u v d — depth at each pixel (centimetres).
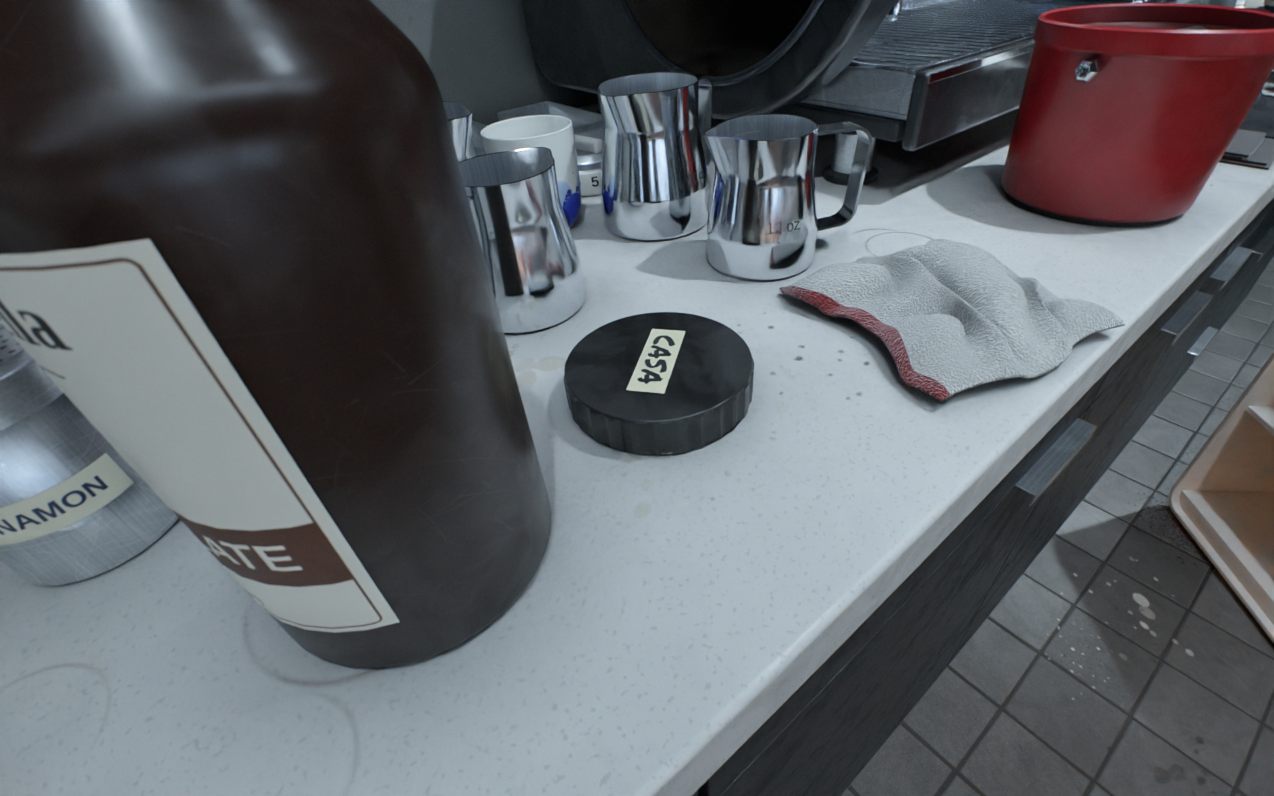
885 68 46.4
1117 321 32.3
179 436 12.7
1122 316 34.7
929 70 44.1
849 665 42.3
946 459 26.5
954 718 102.8
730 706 18.6
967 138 64.1
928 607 53.8
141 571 24.1
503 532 19.7
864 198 51.8
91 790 17.5
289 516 14.6
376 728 18.6
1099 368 34.0
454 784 17.2
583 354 30.8
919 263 35.6
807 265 41.2
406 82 12.7
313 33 11.0
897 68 45.7
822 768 59.1
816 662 22.3
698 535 24.0
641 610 21.4
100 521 23.1
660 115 41.5
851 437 28.0
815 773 57.5
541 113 73.5
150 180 9.7
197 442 12.8
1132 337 37.0
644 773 17.2
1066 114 41.9
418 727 18.6
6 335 21.7
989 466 26.4
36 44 9.0
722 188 38.6
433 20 70.2
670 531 24.2
